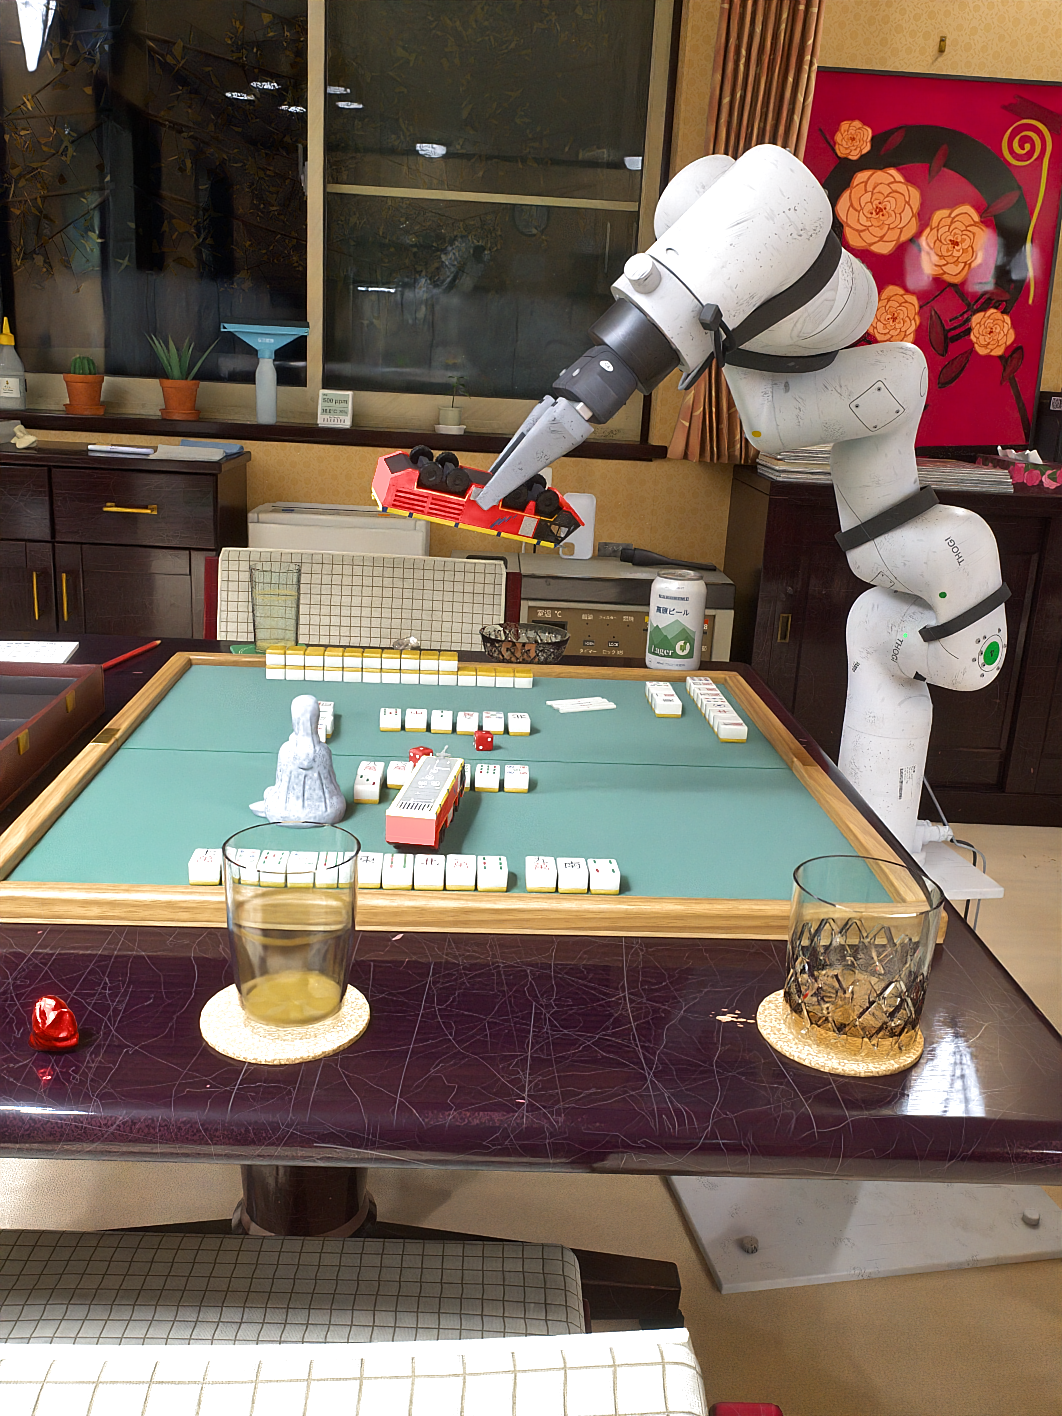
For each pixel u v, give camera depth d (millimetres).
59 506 2508
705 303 755
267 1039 644
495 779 1001
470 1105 604
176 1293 824
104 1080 608
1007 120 2658
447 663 1317
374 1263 865
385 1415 336
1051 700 2634
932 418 2777
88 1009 671
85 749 1026
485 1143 594
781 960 768
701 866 878
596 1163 599
